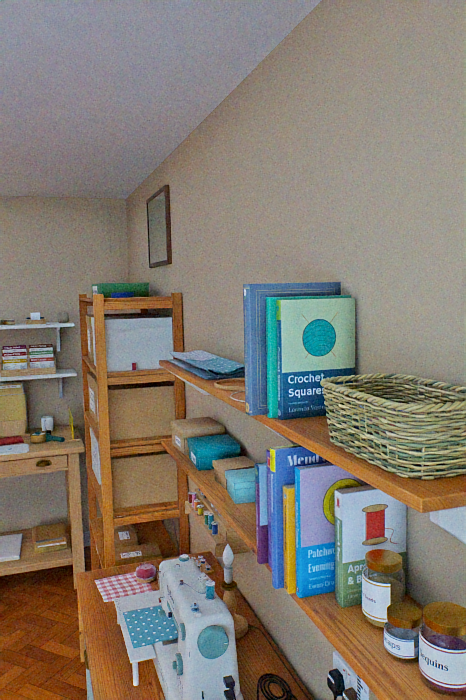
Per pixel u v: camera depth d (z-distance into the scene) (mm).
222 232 2115
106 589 2146
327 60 1328
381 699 863
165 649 1646
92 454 3407
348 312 1240
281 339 1197
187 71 1758
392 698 846
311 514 1115
